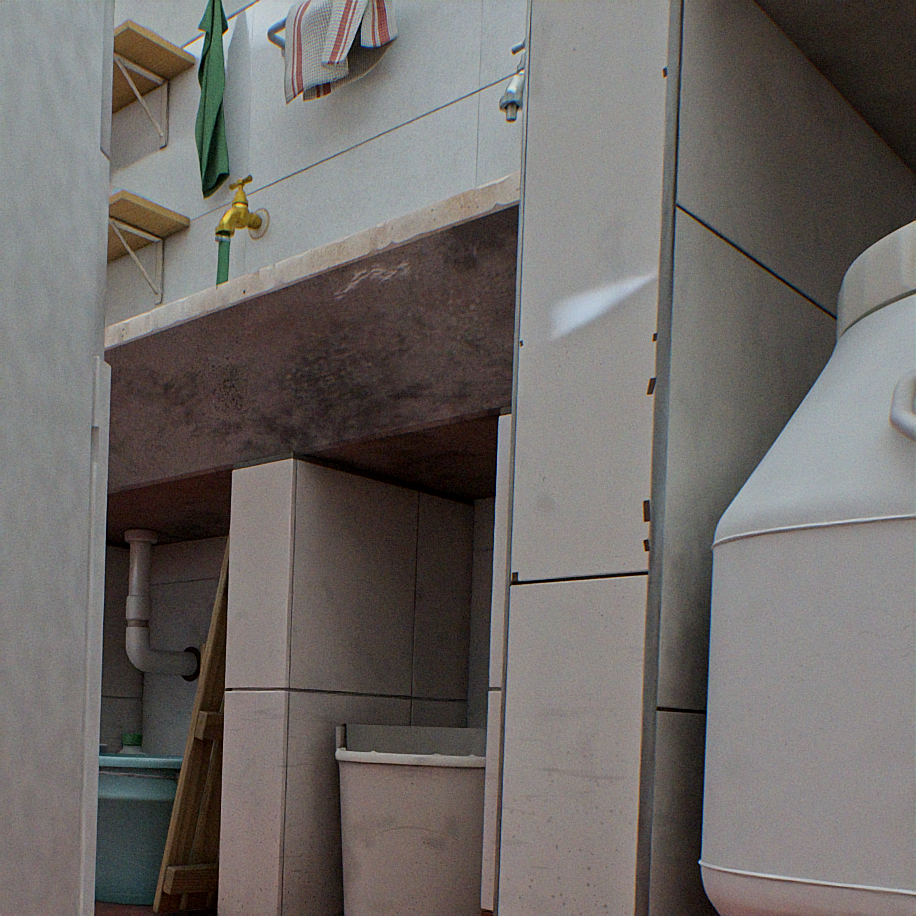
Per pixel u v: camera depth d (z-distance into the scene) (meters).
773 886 0.737
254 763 1.559
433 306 1.310
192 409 1.637
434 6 1.869
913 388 0.689
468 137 1.817
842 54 0.975
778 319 0.958
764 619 0.746
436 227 1.269
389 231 1.317
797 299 0.983
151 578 2.377
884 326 0.751
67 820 0.687
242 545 1.582
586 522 0.872
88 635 0.702
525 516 0.910
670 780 0.855
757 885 0.746
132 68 2.308
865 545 0.699
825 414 0.752
